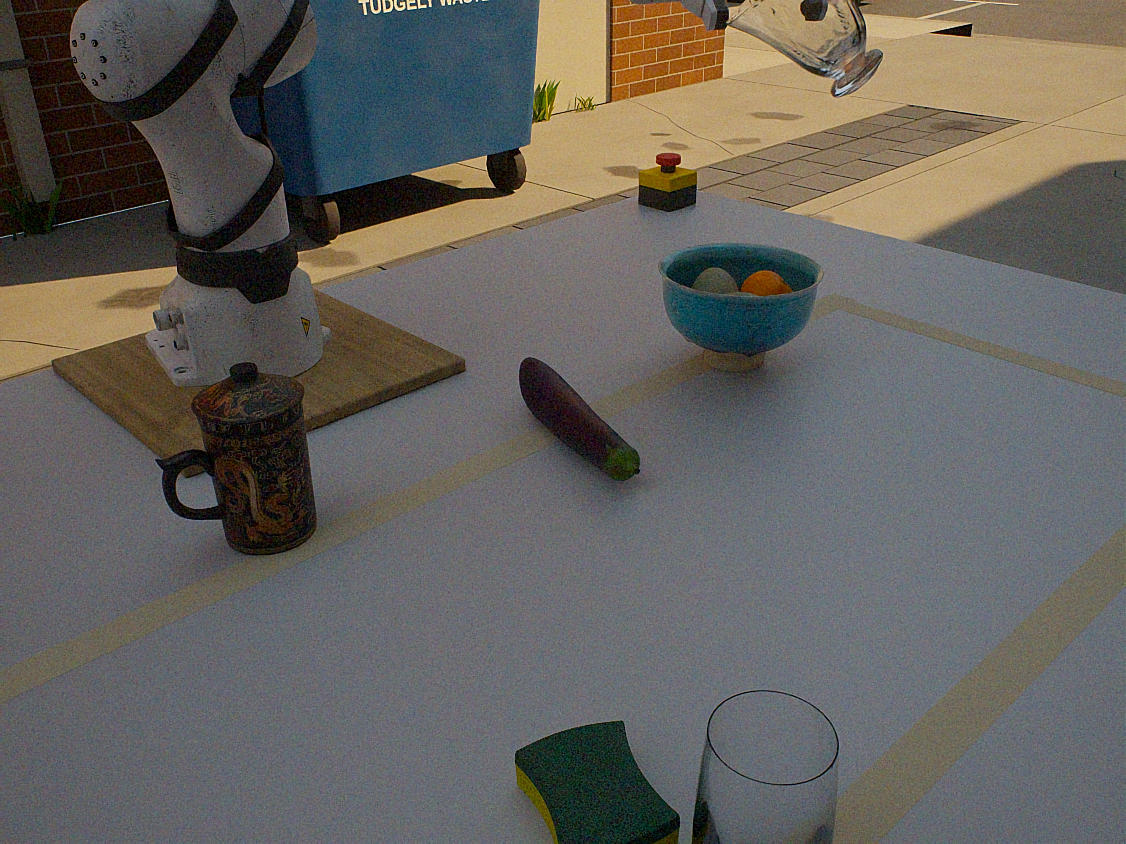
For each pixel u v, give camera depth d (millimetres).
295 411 805
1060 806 603
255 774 635
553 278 1398
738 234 1554
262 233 1037
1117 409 1040
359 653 732
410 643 740
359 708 684
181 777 633
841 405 1057
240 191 1006
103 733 667
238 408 783
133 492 928
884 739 652
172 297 1100
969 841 583
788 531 858
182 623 764
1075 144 4982
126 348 1175
